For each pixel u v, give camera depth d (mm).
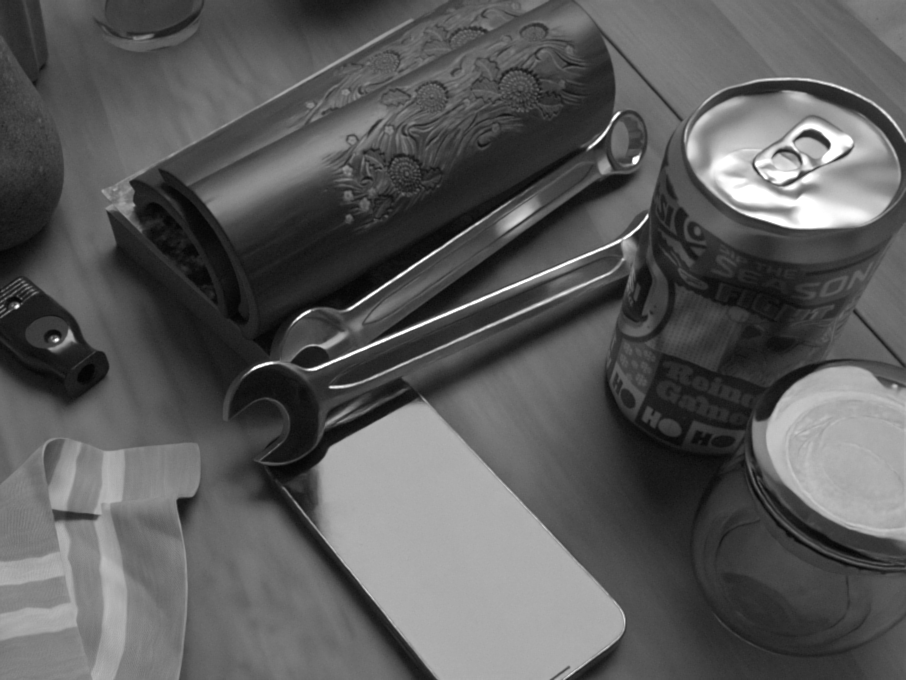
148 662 338
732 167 301
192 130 475
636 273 344
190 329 416
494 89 380
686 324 343
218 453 385
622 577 356
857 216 289
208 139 373
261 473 381
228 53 502
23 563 347
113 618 349
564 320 414
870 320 398
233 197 346
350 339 382
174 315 420
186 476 377
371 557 352
